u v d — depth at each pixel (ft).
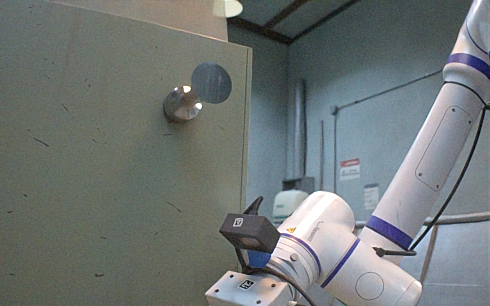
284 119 20.226
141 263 2.090
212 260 2.276
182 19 18.626
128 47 2.272
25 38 2.001
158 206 2.193
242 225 1.752
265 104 19.870
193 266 2.218
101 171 2.085
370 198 14.474
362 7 16.217
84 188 2.027
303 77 19.532
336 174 16.404
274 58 20.638
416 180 2.381
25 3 2.024
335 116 16.991
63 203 1.963
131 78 2.250
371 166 14.693
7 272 1.757
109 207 2.070
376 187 14.292
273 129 19.820
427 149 2.416
